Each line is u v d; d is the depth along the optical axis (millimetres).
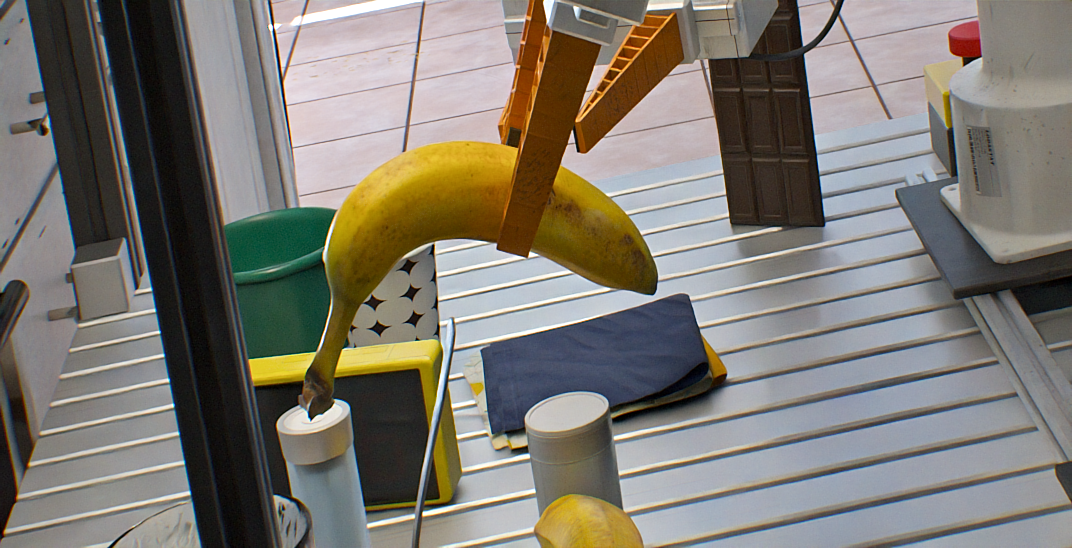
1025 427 1271
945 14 5070
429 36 5655
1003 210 1421
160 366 1572
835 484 1246
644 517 1250
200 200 637
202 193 637
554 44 988
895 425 1297
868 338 1411
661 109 4810
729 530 1223
